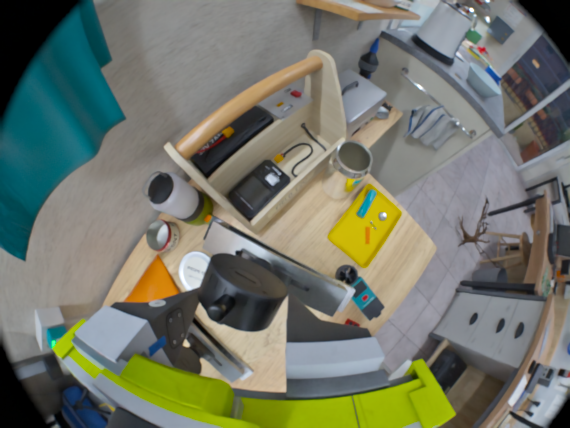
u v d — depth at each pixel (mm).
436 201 1198
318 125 347
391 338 1035
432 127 478
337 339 67
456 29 173
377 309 319
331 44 321
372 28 321
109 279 316
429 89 405
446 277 1111
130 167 222
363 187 373
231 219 352
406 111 556
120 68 92
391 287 343
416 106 502
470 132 392
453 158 537
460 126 383
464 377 680
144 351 53
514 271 938
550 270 397
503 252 1170
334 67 202
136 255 331
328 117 305
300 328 75
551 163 691
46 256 109
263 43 222
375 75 515
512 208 894
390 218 362
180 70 168
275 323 326
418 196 1195
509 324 473
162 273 323
